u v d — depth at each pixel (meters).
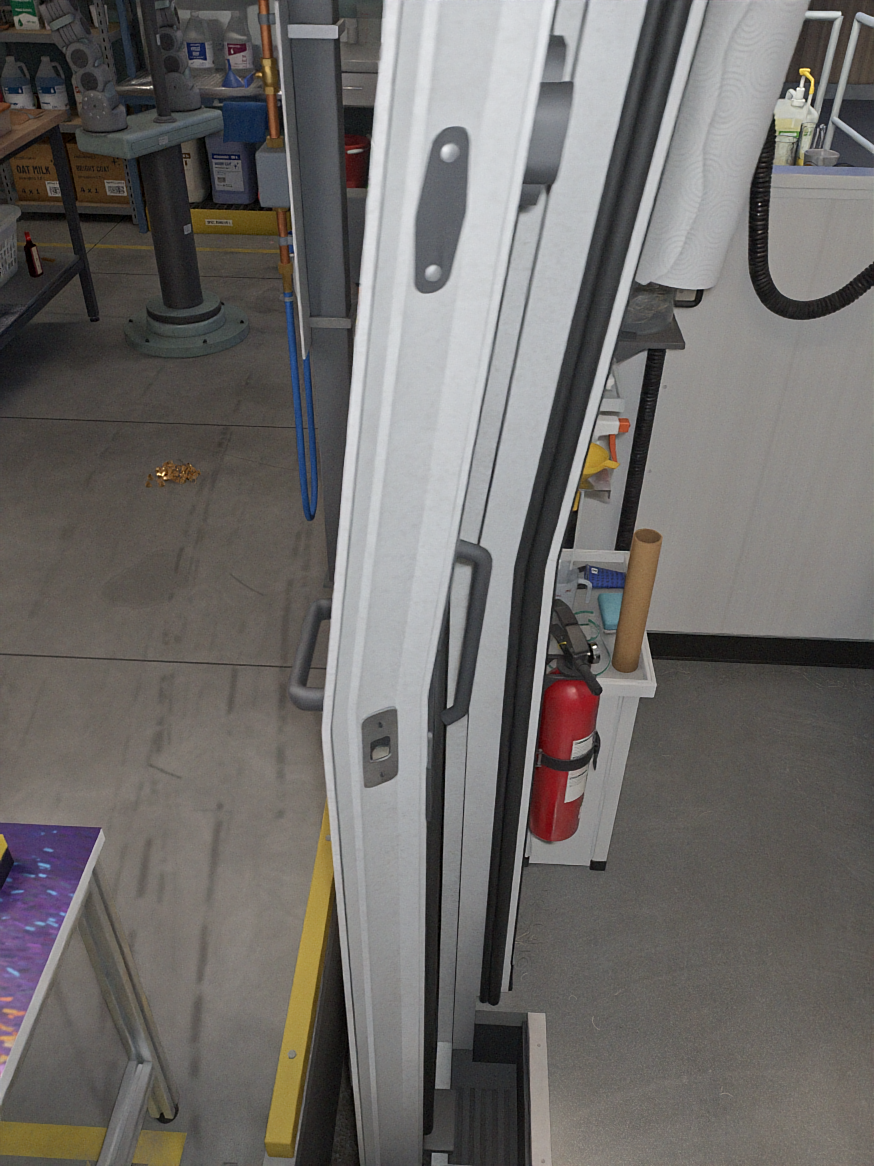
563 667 1.399
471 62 0.596
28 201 5.378
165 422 3.511
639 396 2.045
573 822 1.578
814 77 11.259
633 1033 1.700
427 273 0.667
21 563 2.803
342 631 0.850
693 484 2.172
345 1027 2.206
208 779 2.156
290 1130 1.508
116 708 2.332
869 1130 1.574
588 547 2.296
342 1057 2.169
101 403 3.626
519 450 1.042
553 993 1.758
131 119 3.637
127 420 3.520
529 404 1.007
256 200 5.374
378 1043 1.360
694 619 2.416
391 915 1.183
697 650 2.473
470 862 1.504
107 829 2.042
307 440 3.416
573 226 0.891
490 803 1.413
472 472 1.095
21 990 0.994
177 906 1.894
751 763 2.214
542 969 1.796
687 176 0.941
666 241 0.979
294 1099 1.545
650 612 2.410
